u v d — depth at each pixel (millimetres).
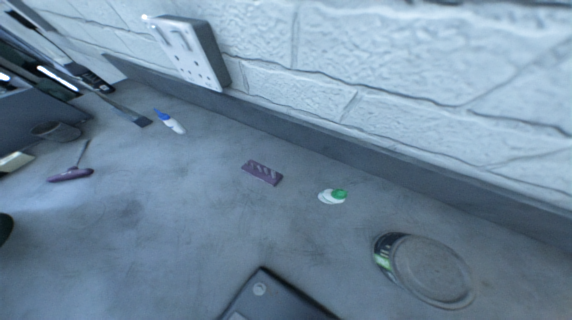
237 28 203
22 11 505
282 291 215
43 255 269
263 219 291
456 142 193
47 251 272
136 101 523
